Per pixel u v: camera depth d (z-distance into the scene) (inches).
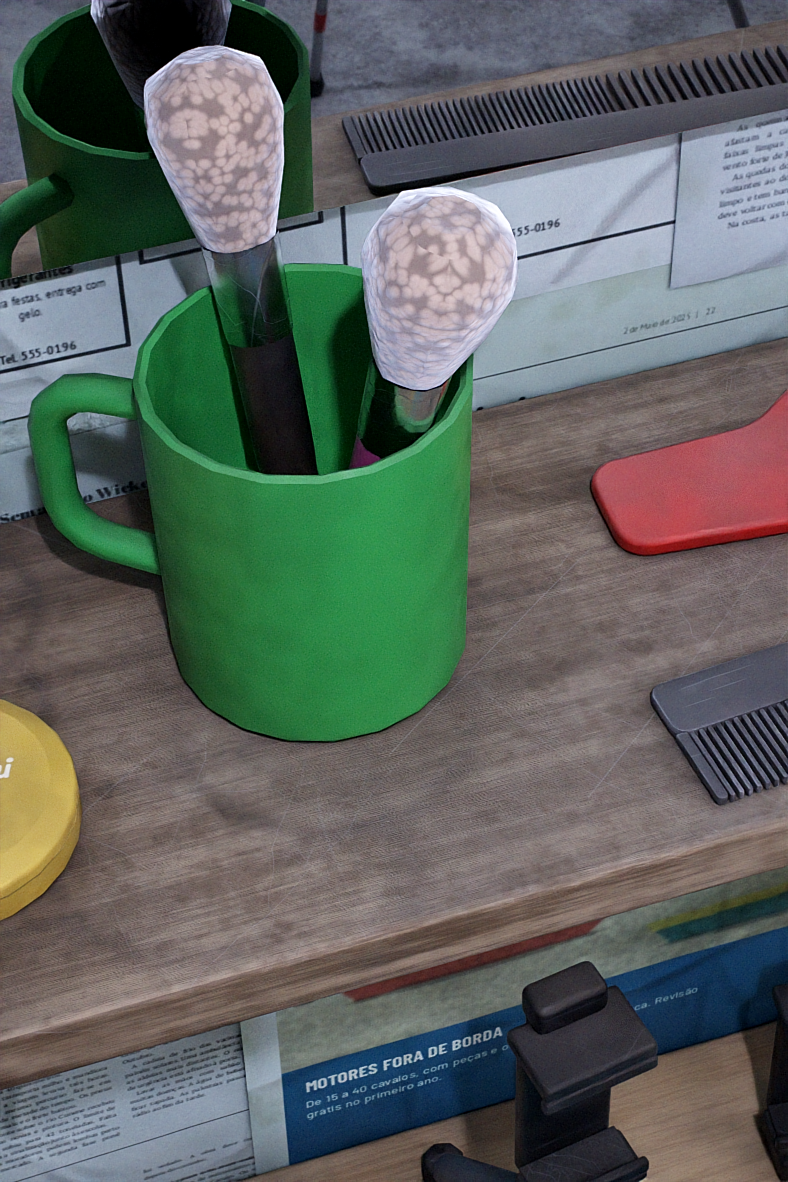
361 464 23.71
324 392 25.99
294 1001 24.12
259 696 25.03
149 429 23.47
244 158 23.35
